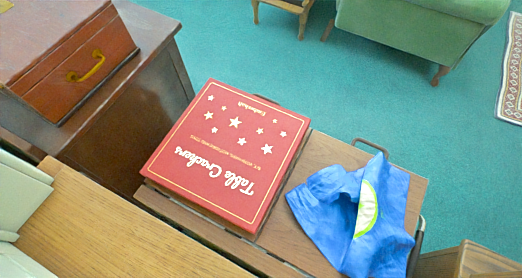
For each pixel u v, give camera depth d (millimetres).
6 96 693
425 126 1712
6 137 579
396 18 1602
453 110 1763
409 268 720
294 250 703
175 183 720
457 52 1592
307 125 797
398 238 667
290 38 2045
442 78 1877
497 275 600
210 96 842
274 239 715
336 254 696
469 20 1432
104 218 496
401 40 1695
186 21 2126
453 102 1791
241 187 715
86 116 667
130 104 807
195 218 739
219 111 818
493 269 694
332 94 1820
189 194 707
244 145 768
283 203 756
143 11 830
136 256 468
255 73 1900
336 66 1926
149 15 823
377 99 1802
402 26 1623
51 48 561
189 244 477
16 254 444
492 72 1900
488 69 1911
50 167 544
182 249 473
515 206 1492
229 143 771
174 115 1040
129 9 834
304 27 1931
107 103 693
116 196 514
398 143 1660
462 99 1801
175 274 456
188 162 746
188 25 2107
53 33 573
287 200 743
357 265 626
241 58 1960
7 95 681
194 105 828
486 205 1494
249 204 695
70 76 619
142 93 833
